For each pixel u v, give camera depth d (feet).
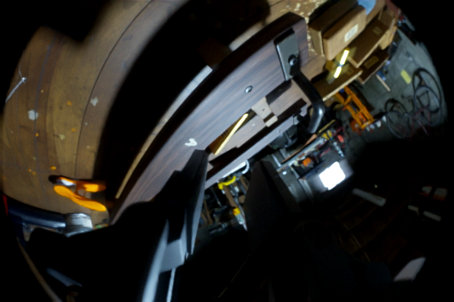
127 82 0.276
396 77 2.379
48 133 0.172
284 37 0.195
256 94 0.339
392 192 3.527
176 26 0.221
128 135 0.429
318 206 11.384
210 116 0.329
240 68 0.238
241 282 5.021
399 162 4.302
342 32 0.265
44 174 0.217
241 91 0.302
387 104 4.242
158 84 0.340
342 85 0.709
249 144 0.732
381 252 1.898
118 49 0.190
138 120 0.405
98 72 0.198
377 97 4.935
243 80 0.272
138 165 0.398
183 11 0.193
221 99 0.295
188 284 9.134
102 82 0.226
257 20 0.280
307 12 0.269
